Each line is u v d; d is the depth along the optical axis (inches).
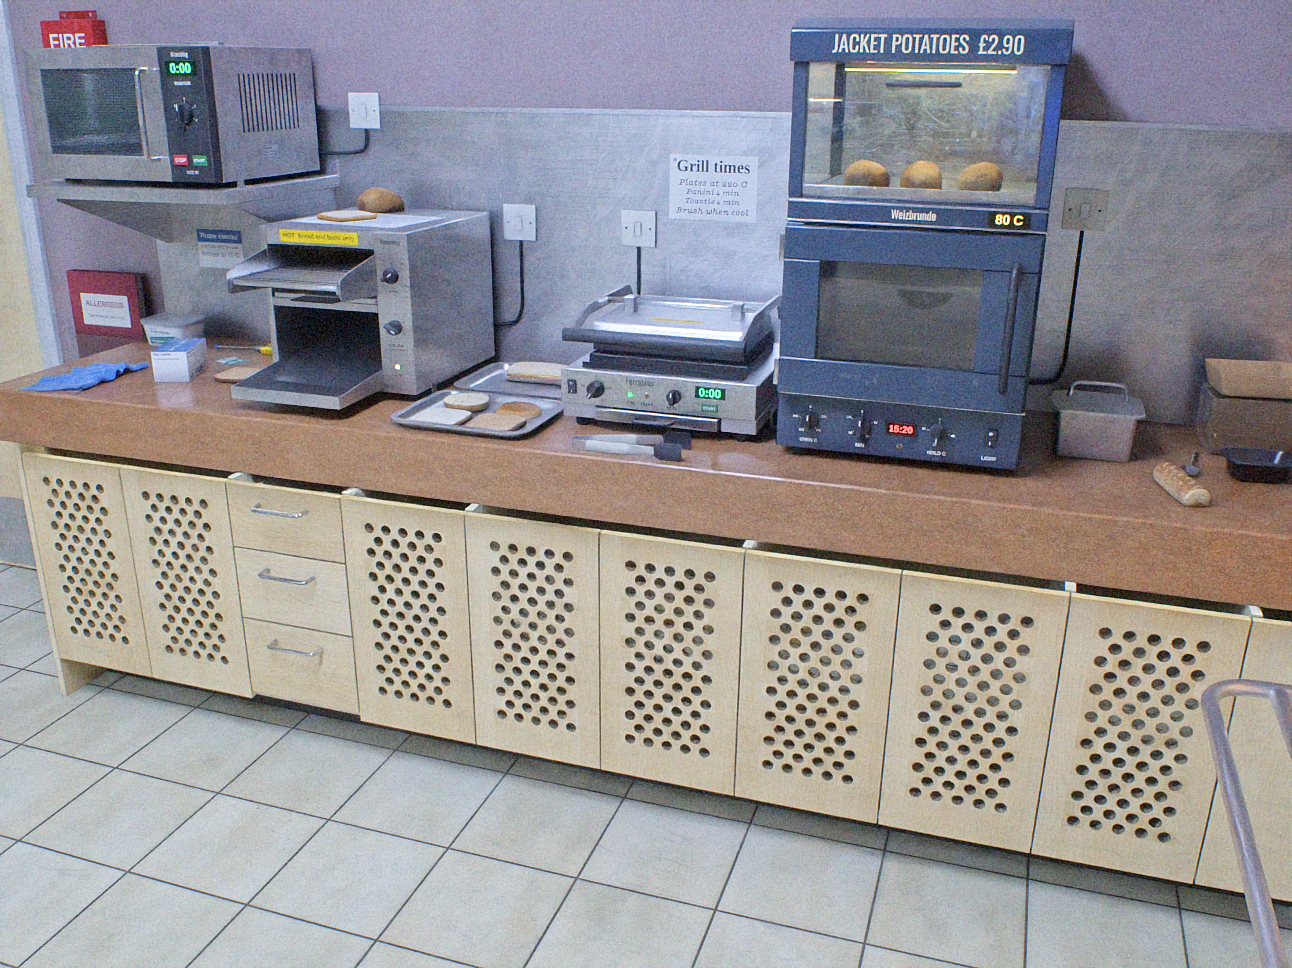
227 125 100.55
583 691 97.89
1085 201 94.13
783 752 93.54
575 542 93.29
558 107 106.27
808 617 88.82
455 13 106.42
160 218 122.36
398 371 100.91
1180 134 90.56
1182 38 88.43
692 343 87.92
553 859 95.68
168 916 88.43
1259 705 79.82
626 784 105.93
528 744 101.69
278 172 108.28
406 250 96.75
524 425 95.05
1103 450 87.93
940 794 95.56
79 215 127.87
